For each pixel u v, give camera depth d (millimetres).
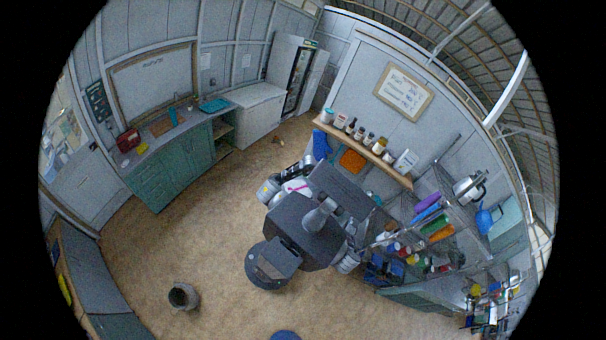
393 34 1935
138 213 1321
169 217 1496
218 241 1572
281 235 542
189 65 1274
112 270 727
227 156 2344
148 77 893
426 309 1269
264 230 643
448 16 655
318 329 1231
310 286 1553
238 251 1582
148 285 920
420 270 1171
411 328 1282
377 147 900
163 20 545
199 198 1795
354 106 941
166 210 1526
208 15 904
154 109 1204
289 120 3477
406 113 769
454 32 810
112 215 1085
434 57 1655
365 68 739
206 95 1743
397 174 903
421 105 681
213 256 1450
